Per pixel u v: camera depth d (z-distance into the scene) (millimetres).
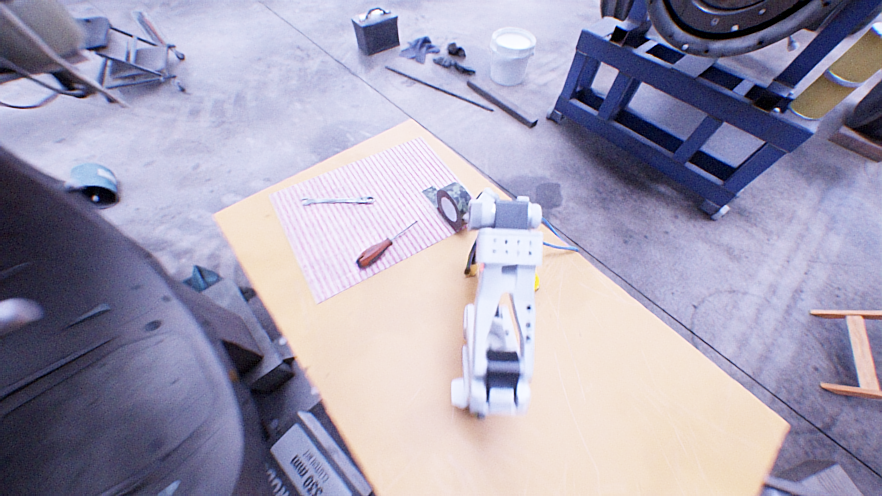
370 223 601
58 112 1923
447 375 461
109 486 354
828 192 1811
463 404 427
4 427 371
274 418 1081
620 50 1528
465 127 2000
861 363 1194
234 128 1907
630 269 1479
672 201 1725
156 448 379
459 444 415
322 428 1077
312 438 959
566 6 3067
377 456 404
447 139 1931
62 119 1890
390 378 455
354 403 436
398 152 711
